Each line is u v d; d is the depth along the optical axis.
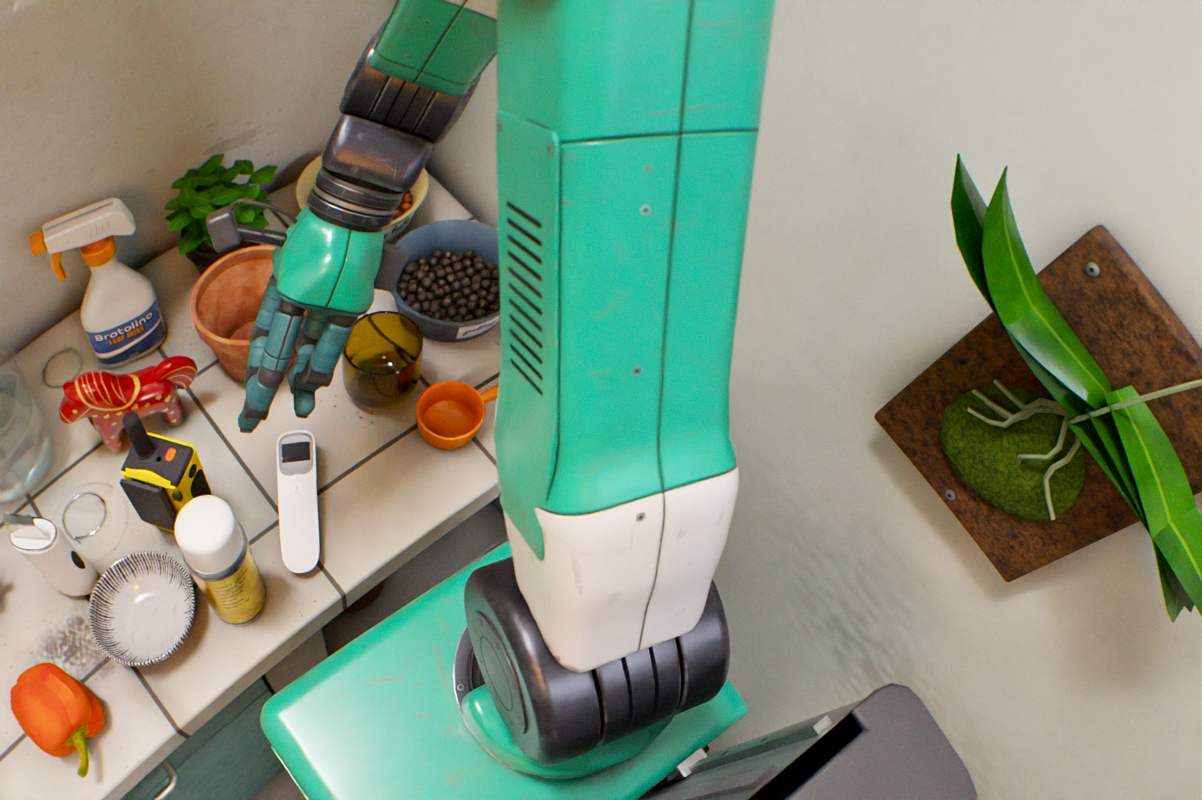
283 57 0.630
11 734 0.640
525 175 0.252
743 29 0.208
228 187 0.687
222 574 0.600
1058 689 0.753
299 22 0.597
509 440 0.351
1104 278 0.435
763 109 0.542
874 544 0.822
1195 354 0.424
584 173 0.232
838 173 0.545
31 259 0.608
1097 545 0.612
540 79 0.217
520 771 0.566
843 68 0.468
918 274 0.565
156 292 0.748
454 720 0.560
